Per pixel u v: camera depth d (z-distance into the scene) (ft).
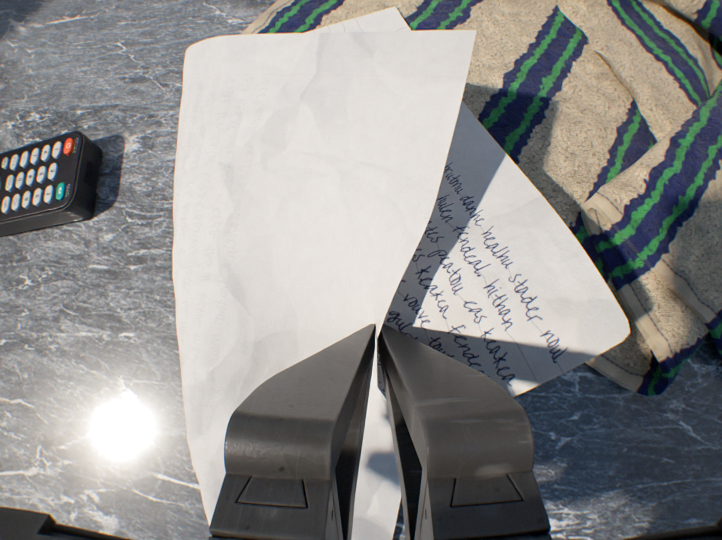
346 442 0.349
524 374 0.394
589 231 0.593
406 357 0.343
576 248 0.402
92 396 0.581
